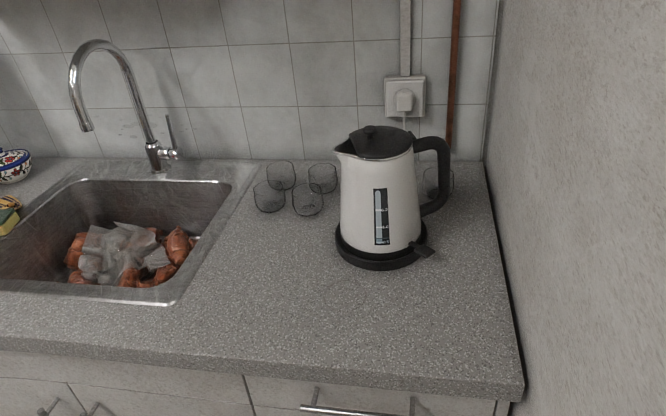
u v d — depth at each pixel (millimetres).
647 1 322
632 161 336
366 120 1113
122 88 1177
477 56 987
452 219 932
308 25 1010
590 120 425
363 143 756
